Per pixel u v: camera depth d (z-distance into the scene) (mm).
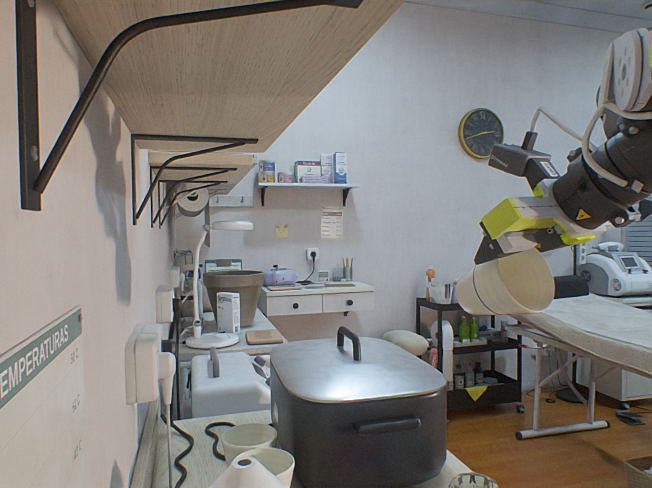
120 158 580
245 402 1084
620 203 386
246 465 453
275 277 2738
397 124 3189
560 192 415
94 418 392
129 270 643
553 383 3602
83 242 368
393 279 3211
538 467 2387
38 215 259
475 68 3345
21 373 221
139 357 581
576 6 3456
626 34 328
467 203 3356
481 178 3383
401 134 3199
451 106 3300
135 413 669
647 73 301
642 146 352
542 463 2428
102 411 428
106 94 487
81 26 330
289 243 3002
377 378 675
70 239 328
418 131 3234
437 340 2948
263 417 950
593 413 2805
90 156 401
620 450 2552
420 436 650
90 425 376
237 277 1791
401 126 3197
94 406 394
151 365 586
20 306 228
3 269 209
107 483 442
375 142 3147
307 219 3031
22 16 230
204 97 510
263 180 2830
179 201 1713
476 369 3264
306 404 634
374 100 3137
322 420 624
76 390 324
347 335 782
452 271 3337
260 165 2838
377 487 640
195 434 873
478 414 3090
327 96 3046
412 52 3205
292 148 2991
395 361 749
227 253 2895
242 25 333
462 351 2980
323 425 624
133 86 468
